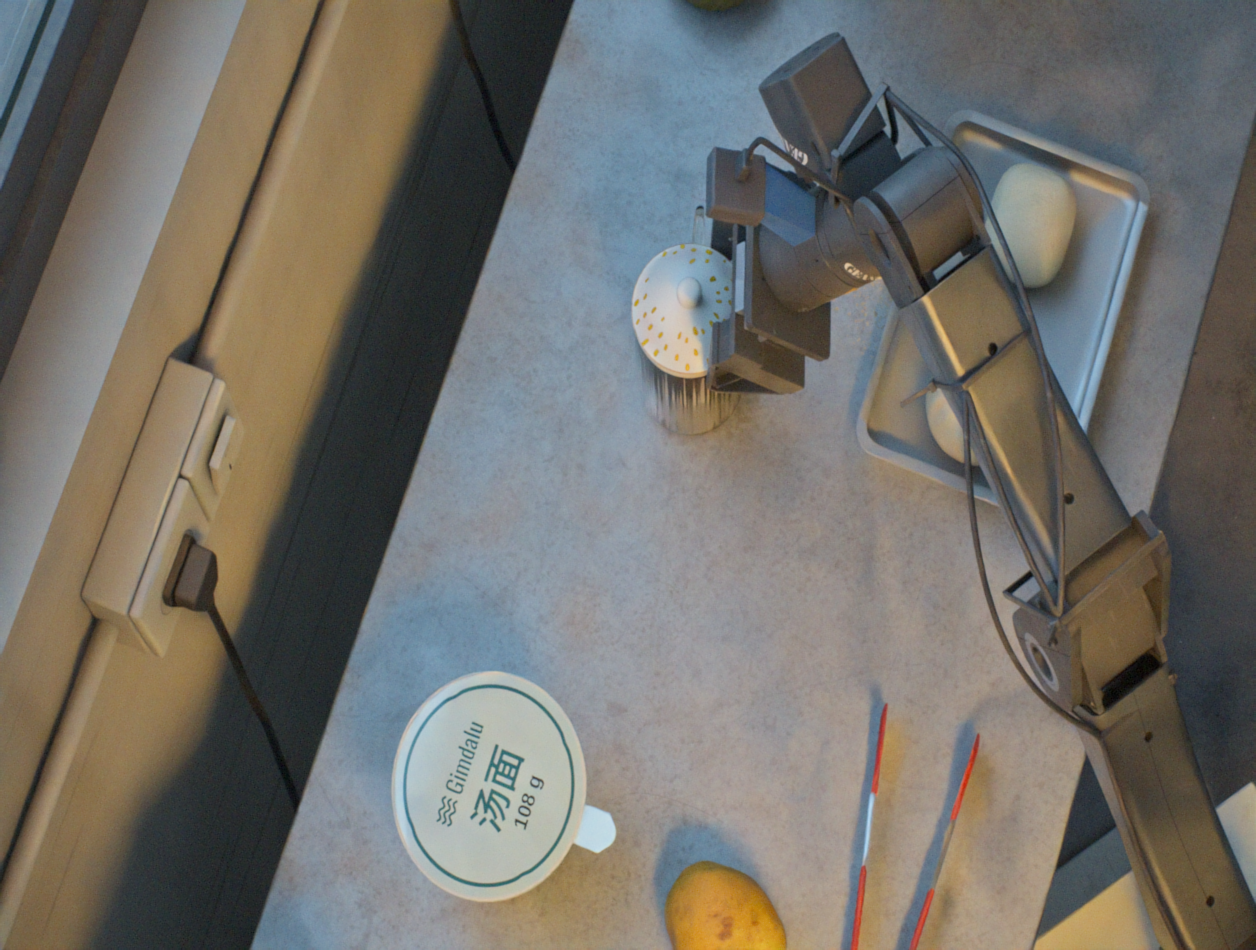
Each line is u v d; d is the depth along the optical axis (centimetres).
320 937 191.5
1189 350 201.4
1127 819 176.9
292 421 216.5
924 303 166.3
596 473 200.0
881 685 195.3
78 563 175.5
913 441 199.6
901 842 192.3
